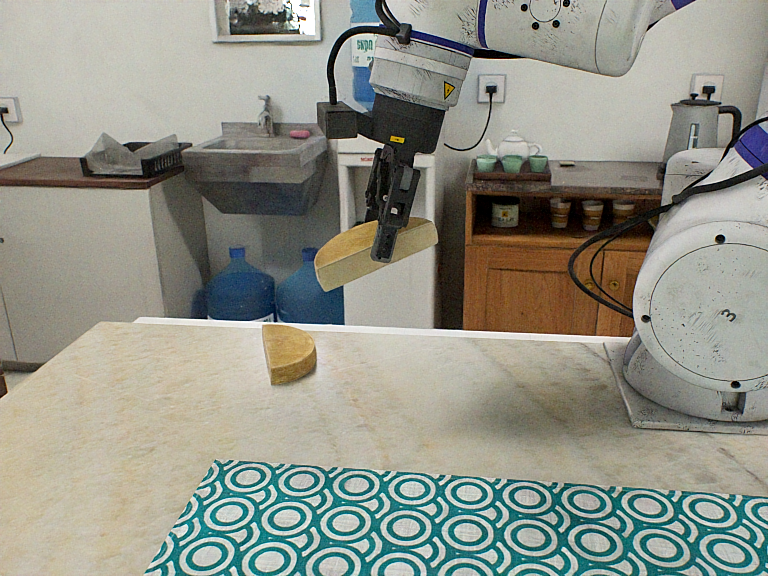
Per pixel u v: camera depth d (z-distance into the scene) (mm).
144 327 1077
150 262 2357
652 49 2235
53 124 2673
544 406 839
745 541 616
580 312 2157
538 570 586
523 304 2187
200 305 2704
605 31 588
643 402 827
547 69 2309
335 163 2544
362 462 736
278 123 2513
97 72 2569
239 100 2519
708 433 780
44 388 897
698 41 2205
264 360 965
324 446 765
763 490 684
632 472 714
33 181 2308
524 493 682
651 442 764
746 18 2160
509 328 2224
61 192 2317
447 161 2473
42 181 2303
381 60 678
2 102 2642
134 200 2283
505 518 648
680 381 795
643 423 788
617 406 837
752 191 570
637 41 613
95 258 2387
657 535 624
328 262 711
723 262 571
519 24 619
